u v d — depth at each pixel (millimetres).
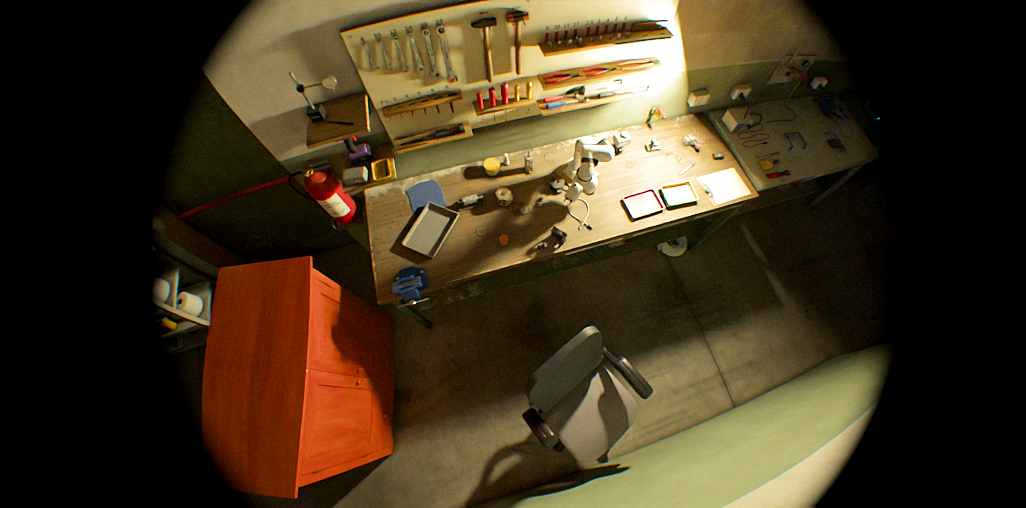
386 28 1174
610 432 1871
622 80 1743
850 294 2668
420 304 2419
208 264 2081
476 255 1816
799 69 2063
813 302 2641
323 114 1326
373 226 1884
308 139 1302
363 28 1143
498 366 2442
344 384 1651
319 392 1425
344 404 1627
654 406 2333
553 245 1843
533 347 2498
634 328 2560
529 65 1530
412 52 1299
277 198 2066
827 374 2033
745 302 2644
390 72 1347
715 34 1660
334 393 1548
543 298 2651
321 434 1393
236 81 1139
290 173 1841
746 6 1516
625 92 1753
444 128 1696
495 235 1866
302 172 1581
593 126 2104
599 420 1878
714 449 1631
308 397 1332
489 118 1757
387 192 1976
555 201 1958
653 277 2729
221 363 1304
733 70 1956
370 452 1857
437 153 1914
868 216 3011
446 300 2433
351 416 1683
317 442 1355
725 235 2891
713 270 2757
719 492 1132
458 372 2422
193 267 2041
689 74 1901
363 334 1986
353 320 1891
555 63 1560
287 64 1177
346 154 1694
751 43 1772
